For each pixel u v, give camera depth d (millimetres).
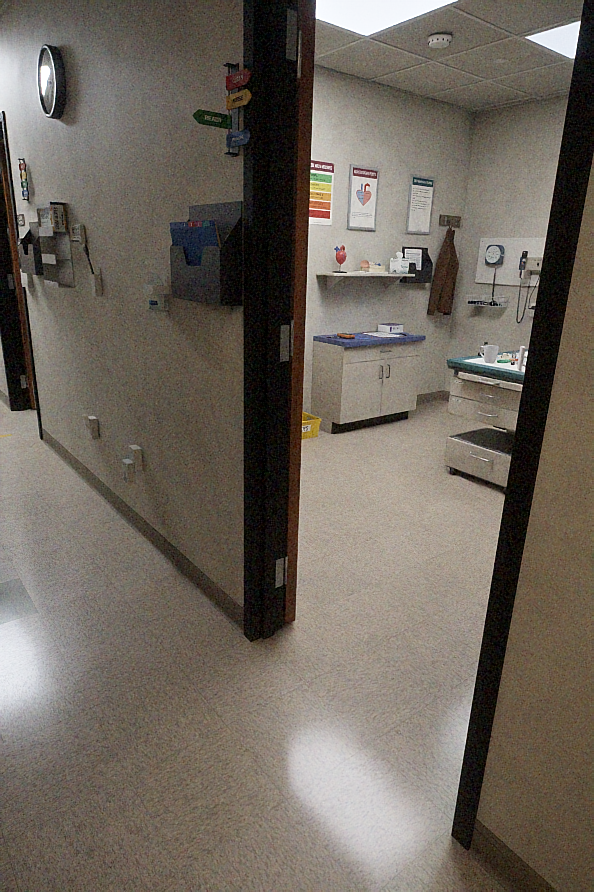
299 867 1316
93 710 1746
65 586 2383
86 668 1920
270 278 1687
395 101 4411
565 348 977
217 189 1757
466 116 4924
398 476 3712
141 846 1351
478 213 5123
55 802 1452
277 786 1515
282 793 1496
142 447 2633
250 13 1469
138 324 2424
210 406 2036
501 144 4840
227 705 1782
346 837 1388
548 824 1176
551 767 1146
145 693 1820
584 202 911
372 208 4542
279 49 1511
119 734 1663
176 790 1495
